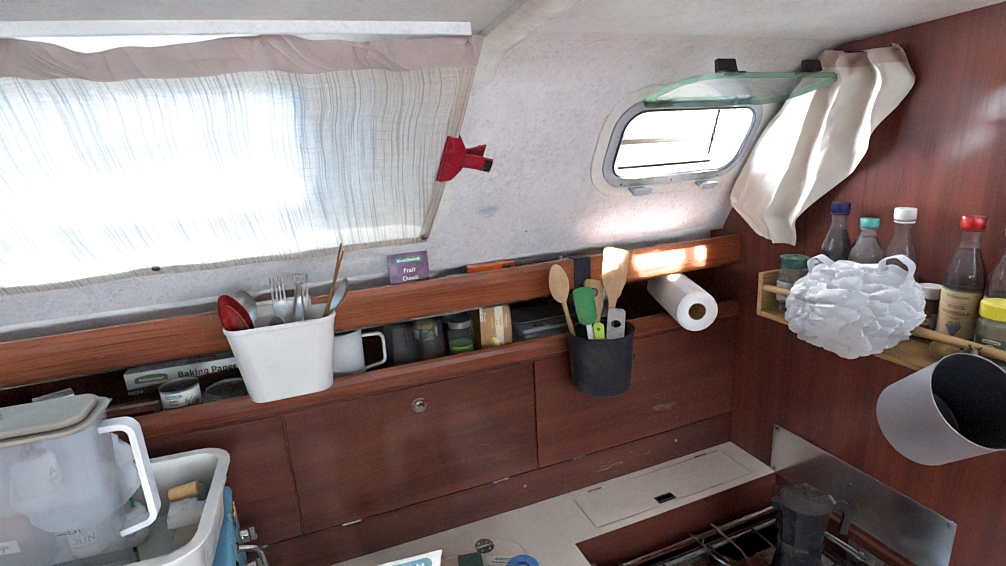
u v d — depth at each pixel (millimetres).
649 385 1411
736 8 776
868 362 1138
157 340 967
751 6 771
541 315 1399
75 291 940
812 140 1167
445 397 1202
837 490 1243
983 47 866
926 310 962
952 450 750
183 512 848
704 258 1390
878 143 1054
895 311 882
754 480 1392
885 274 907
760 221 1303
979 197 904
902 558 1117
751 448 1495
